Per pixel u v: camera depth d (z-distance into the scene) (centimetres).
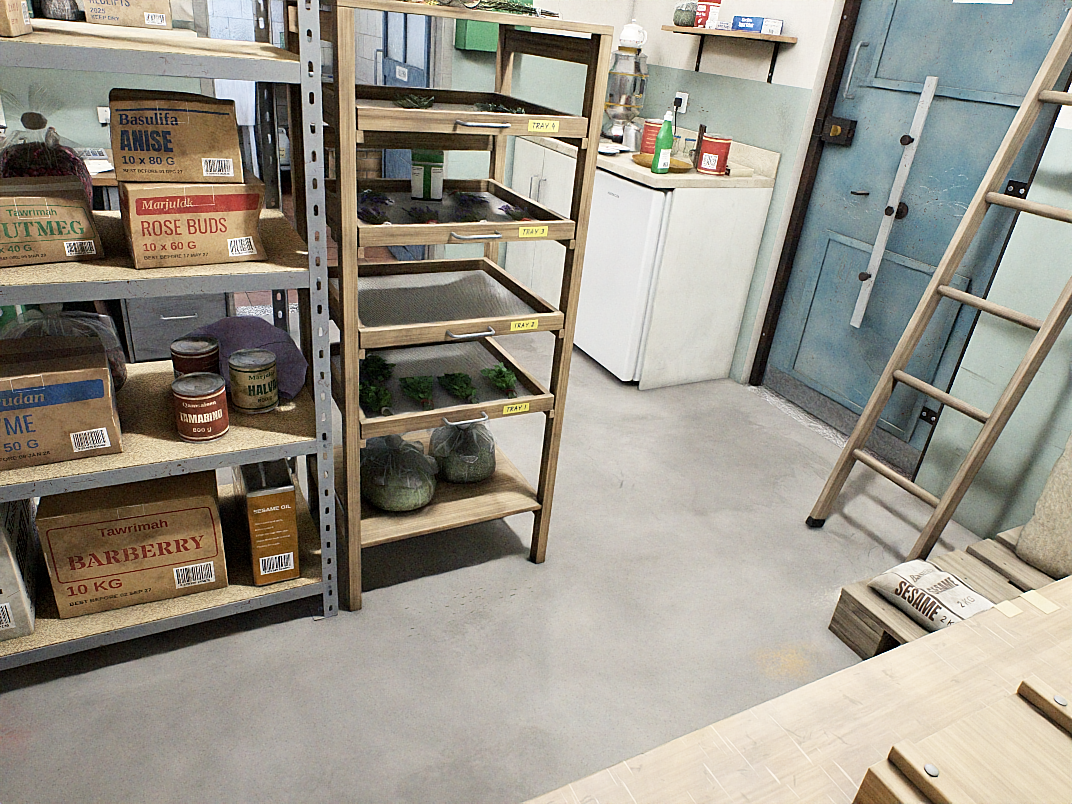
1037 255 216.8
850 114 277.3
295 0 152.2
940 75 244.7
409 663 173.5
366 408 176.8
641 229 290.2
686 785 53.8
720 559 220.0
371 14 487.7
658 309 304.0
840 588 213.4
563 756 155.3
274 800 140.7
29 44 109.0
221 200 135.8
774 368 328.3
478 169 370.8
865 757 57.4
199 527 163.0
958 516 249.5
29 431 137.6
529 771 151.4
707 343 325.8
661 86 357.9
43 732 148.7
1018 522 231.8
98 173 256.7
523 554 213.3
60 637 155.4
